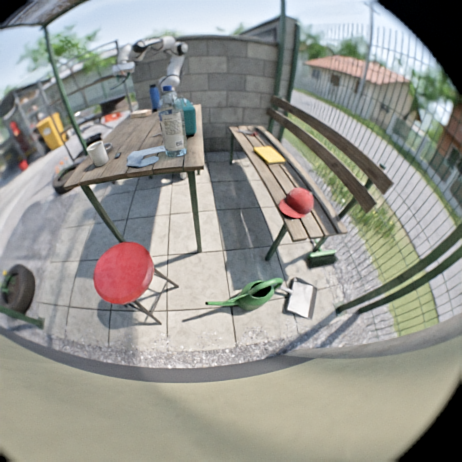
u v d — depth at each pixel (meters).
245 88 1.355
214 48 0.975
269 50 0.945
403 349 0.147
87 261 1.216
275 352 0.816
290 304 0.971
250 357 0.822
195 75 1.228
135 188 1.699
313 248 1.165
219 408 0.242
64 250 1.287
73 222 1.481
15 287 0.918
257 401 0.249
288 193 0.853
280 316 0.939
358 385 0.147
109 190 1.722
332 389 0.185
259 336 0.883
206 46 0.955
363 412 0.073
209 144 1.954
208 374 0.598
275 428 0.130
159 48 0.701
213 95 1.428
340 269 1.080
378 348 0.251
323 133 0.813
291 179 1.001
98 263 0.686
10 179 2.837
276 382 0.347
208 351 0.859
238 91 1.389
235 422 0.174
